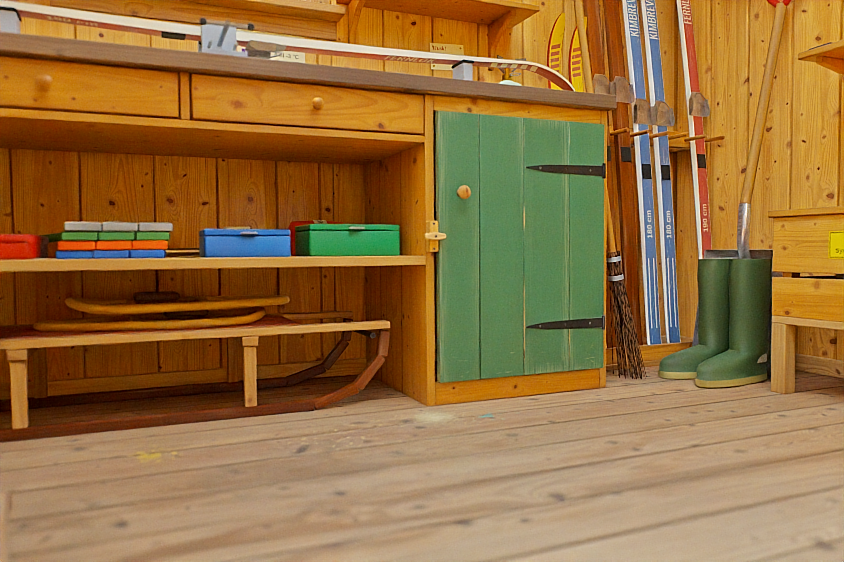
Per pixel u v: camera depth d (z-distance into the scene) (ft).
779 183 7.583
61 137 5.322
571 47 7.704
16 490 3.816
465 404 5.869
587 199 6.298
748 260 6.613
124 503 3.605
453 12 7.417
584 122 6.345
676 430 4.974
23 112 4.542
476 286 5.867
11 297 6.072
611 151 8.623
